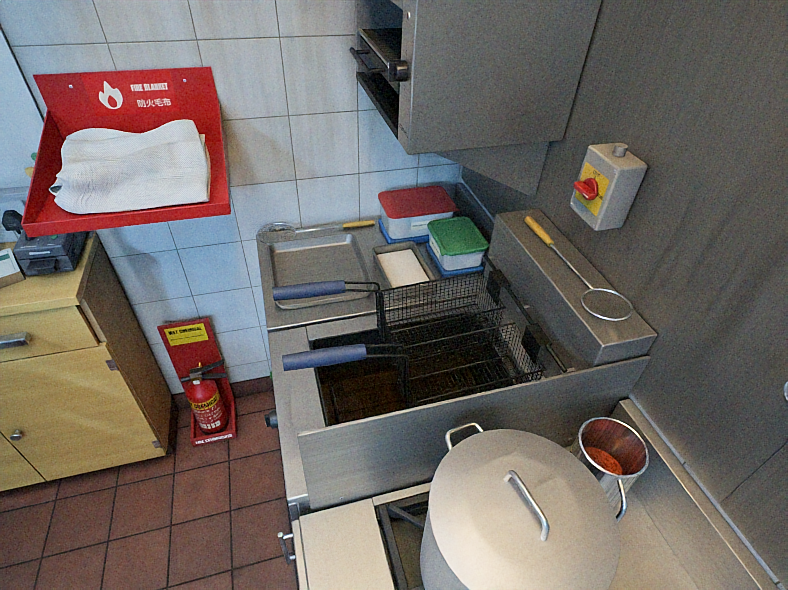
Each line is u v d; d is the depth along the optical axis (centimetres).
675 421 85.5
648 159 81.9
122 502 171.0
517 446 73.7
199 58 119.0
